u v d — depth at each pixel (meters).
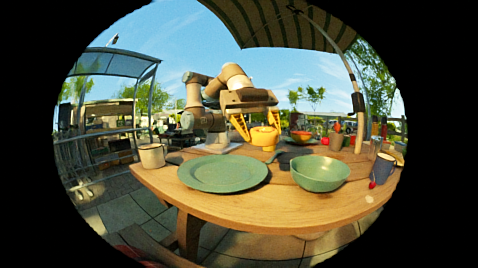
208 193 0.179
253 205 0.141
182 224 0.214
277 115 0.218
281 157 0.376
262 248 0.275
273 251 0.218
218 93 0.316
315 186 0.119
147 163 0.254
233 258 0.193
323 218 0.066
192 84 0.404
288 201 0.136
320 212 0.083
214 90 0.304
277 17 0.327
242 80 0.221
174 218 0.579
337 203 0.082
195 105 0.405
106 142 2.759
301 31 0.437
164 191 0.167
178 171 0.237
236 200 0.158
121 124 1.410
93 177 0.607
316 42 0.515
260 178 0.208
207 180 0.225
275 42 0.815
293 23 0.346
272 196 0.160
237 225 0.106
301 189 0.163
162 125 7.618
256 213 0.120
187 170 0.254
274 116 0.223
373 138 0.148
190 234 0.208
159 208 0.664
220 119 0.496
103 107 0.940
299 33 0.488
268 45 0.917
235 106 0.205
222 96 0.202
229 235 0.449
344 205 0.067
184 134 2.587
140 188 0.911
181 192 0.173
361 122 0.237
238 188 0.175
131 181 1.003
